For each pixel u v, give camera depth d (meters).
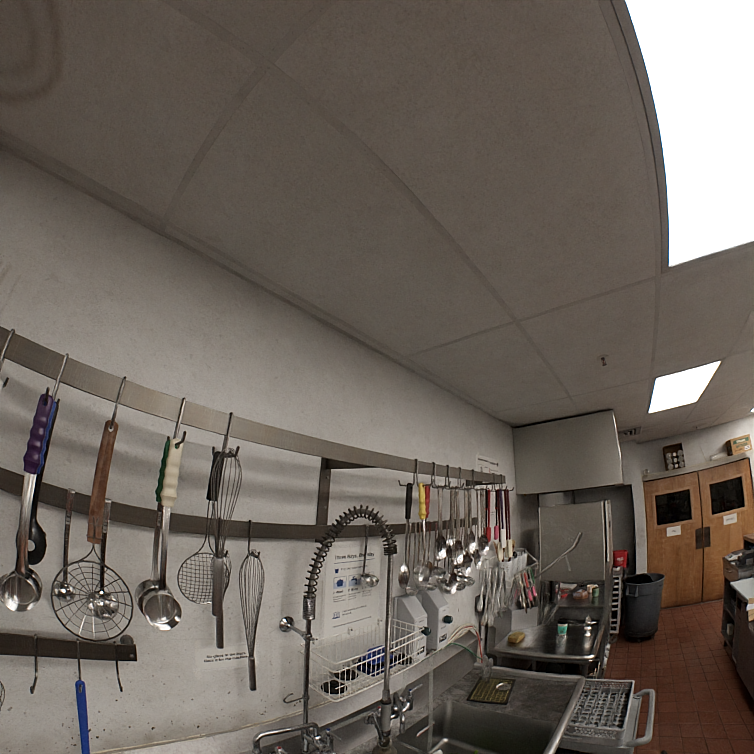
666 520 6.282
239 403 0.955
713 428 3.370
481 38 0.382
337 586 1.035
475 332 1.375
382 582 1.214
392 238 0.897
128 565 0.545
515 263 0.963
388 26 0.372
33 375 0.466
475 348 1.516
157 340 0.778
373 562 1.207
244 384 0.986
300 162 0.657
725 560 1.788
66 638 0.323
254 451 0.954
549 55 0.387
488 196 0.738
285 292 1.144
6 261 0.405
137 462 0.657
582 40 0.338
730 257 0.739
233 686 0.597
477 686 1.203
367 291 1.137
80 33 0.219
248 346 1.029
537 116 0.519
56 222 0.530
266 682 0.680
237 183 0.696
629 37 0.296
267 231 0.862
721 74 0.271
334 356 1.348
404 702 0.941
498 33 0.366
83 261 0.608
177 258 0.866
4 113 0.268
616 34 0.301
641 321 1.194
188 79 0.413
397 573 1.298
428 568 1.084
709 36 0.219
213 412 0.626
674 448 3.713
